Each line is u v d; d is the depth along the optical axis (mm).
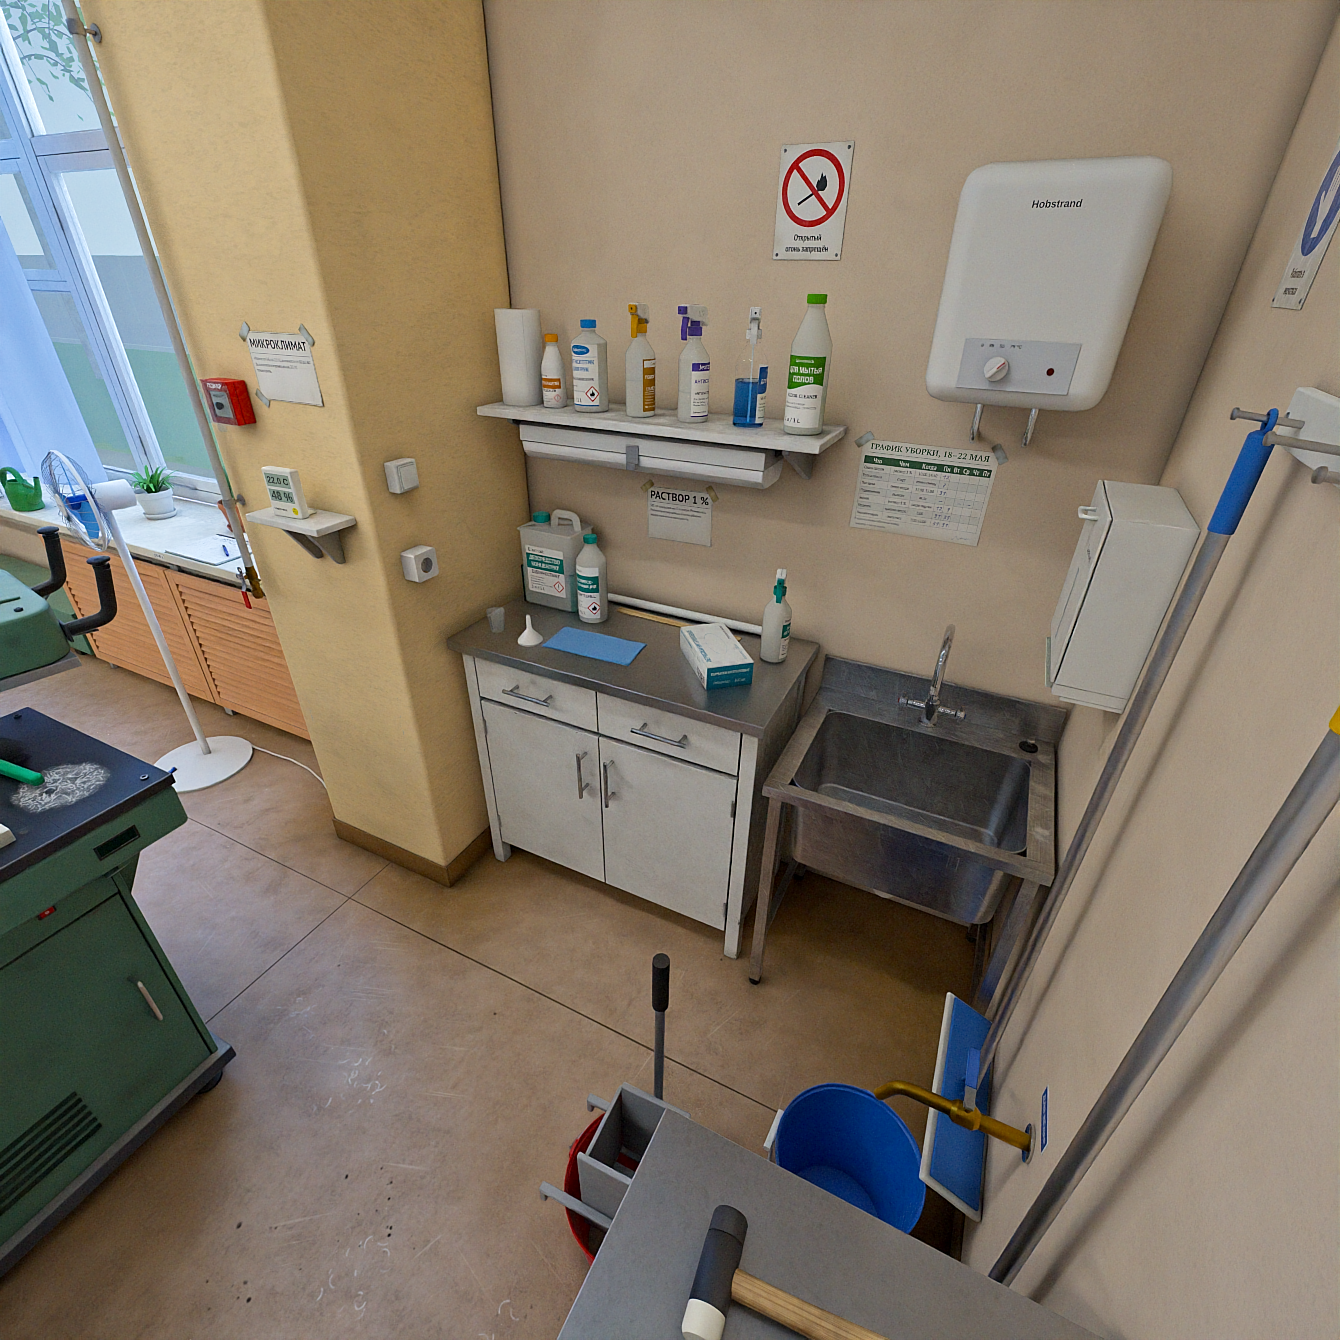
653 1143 737
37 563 3837
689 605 2004
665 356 1697
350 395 1446
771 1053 1735
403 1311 1294
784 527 1762
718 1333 585
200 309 1507
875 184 1351
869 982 1915
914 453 1542
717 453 1516
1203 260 1193
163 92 1288
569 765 1907
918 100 1265
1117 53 1127
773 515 1761
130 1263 1351
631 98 1473
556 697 1804
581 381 1641
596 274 1681
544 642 1844
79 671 3325
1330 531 626
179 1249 1371
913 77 1254
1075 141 1197
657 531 1936
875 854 1530
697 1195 696
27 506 2974
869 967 1957
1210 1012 614
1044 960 1268
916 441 1530
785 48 1317
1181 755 850
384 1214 1427
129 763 1288
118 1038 1396
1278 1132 477
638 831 1904
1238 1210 499
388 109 1370
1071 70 1160
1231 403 1025
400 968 1932
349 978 1902
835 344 1514
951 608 1665
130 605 2898
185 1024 1527
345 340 1406
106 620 1410
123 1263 1351
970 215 1100
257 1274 1339
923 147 1293
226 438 1669
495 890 2181
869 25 1248
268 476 1536
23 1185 1297
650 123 1478
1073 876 1050
